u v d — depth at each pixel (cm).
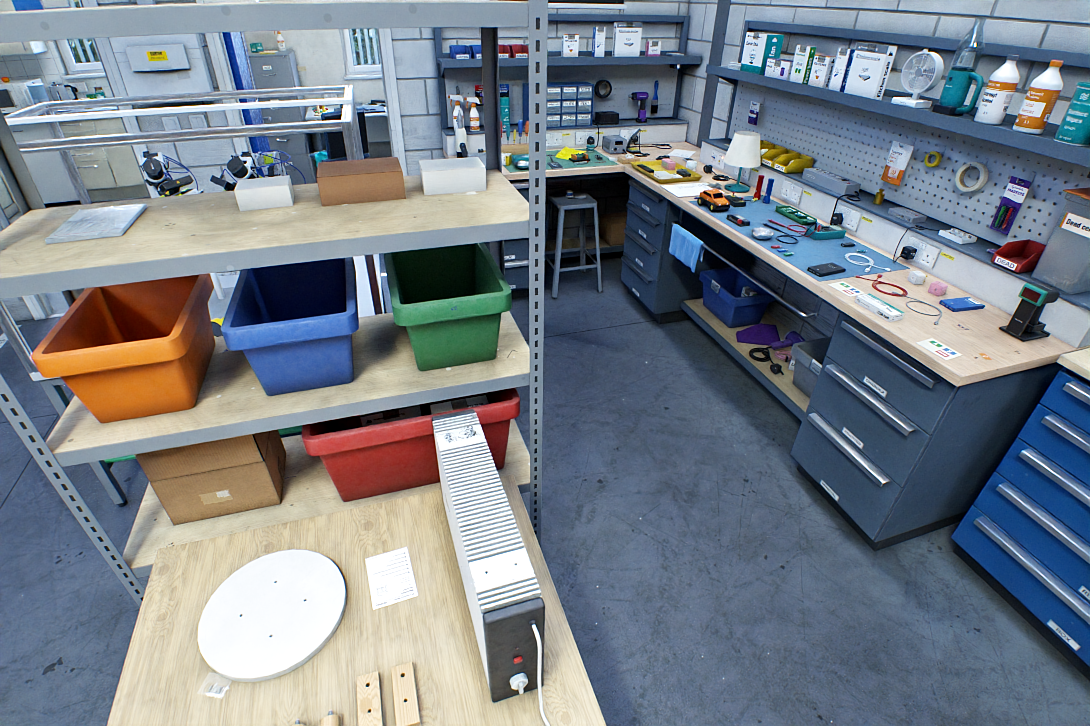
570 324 356.5
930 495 197.8
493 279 148.6
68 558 203.1
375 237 115.0
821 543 215.3
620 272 424.0
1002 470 181.8
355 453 151.7
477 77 355.3
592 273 421.8
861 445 201.7
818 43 275.2
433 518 146.8
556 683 111.5
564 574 203.0
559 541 215.4
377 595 127.4
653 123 392.1
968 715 161.1
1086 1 167.2
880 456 194.2
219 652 113.3
